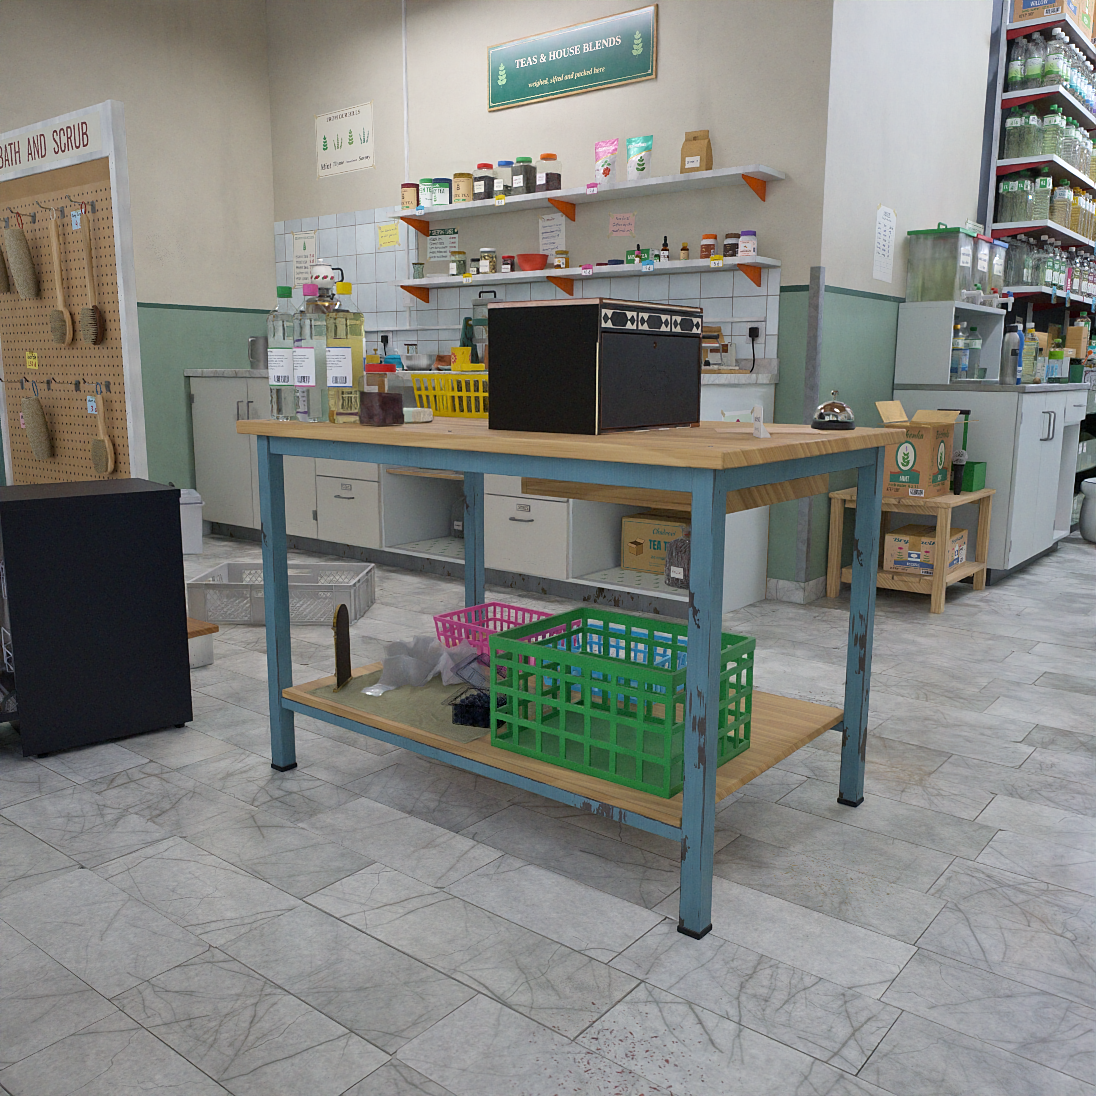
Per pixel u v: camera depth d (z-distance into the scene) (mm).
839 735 2573
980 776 2318
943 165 4683
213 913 1716
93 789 2214
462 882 1825
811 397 3873
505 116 4605
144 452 2894
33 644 2327
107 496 2385
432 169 4926
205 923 1685
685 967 1570
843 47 3723
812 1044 1393
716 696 1594
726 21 3882
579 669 2260
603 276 4357
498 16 4552
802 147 3764
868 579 2060
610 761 1775
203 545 5237
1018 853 1949
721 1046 1387
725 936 1657
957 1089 1307
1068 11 5012
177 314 5324
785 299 3887
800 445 1660
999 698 2871
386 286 5220
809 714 2137
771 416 3959
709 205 4032
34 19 4606
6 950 1603
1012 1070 1343
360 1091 1297
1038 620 3775
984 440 4290
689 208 4089
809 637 3515
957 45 4646
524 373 1851
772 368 3936
